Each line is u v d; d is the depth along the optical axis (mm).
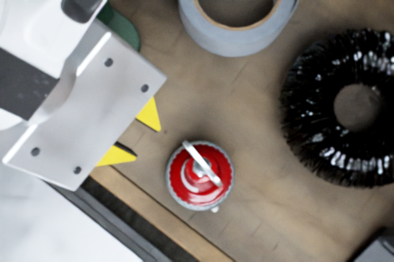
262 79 647
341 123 641
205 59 650
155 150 635
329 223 626
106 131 439
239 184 631
